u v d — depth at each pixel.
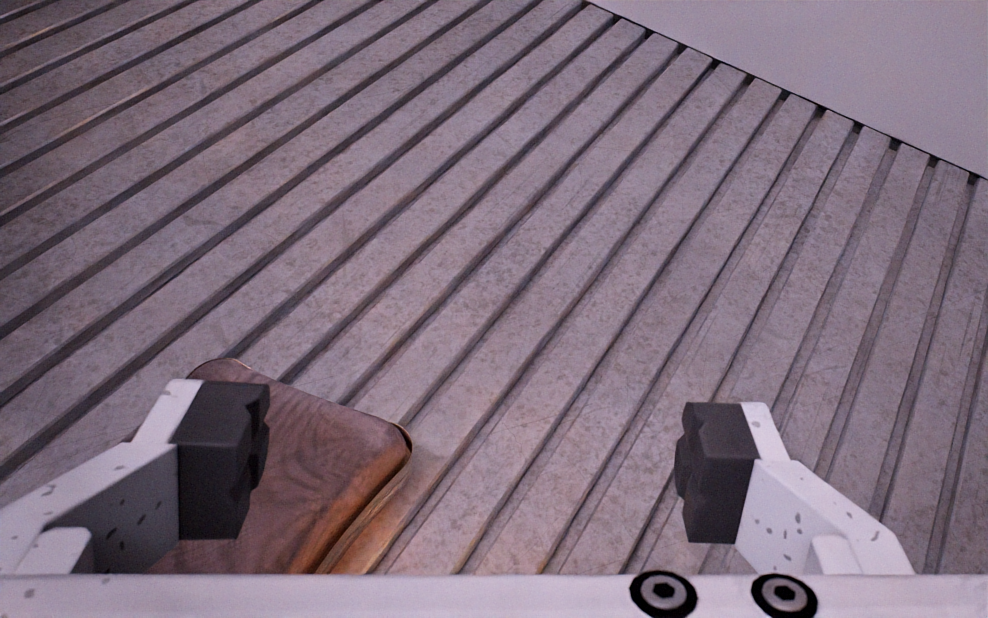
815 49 0.790
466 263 0.590
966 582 0.112
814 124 0.813
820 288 0.637
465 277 0.594
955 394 0.587
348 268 0.567
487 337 0.562
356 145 0.656
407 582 0.099
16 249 0.529
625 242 0.650
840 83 0.797
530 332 0.557
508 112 0.732
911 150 0.792
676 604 0.100
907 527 0.505
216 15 0.743
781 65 0.815
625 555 0.460
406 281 0.568
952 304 0.651
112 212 0.564
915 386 0.600
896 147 1.899
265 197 0.601
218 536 0.130
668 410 0.533
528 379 0.544
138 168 0.596
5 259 0.522
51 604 0.088
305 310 0.536
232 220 0.579
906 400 0.590
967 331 0.633
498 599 0.098
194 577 0.095
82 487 0.113
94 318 0.504
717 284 0.636
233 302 0.531
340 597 0.095
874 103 0.792
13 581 0.091
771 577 0.108
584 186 0.671
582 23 0.845
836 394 0.567
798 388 0.565
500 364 0.535
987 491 0.534
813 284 0.639
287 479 0.399
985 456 0.553
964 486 0.533
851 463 0.530
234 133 0.640
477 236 0.610
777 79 0.824
